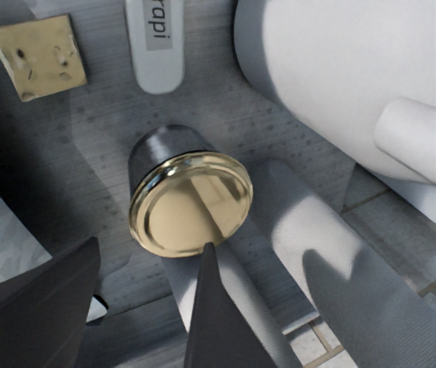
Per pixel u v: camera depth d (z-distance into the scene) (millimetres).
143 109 191
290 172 258
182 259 216
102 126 186
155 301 330
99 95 173
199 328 55
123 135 196
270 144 260
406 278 410
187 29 171
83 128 180
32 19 132
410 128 82
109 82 171
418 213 514
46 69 134
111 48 159
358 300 161
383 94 94
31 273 73
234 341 51
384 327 145
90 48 154
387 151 94
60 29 126
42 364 70
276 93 166
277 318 305
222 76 201
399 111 86
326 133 142
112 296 296
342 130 122
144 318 313
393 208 530
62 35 128
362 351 151
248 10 155
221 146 238
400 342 137
